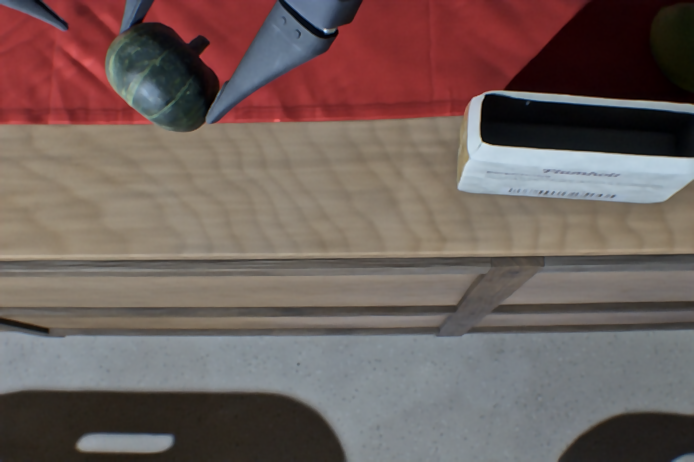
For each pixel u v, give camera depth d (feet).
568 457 5.090
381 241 2.462
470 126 2.152
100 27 2.559
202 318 4.302
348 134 2.505
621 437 5.101
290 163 2.496
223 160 2.501
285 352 5.201
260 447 5.127
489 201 2.473
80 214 2.486
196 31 2.552
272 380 5.179
